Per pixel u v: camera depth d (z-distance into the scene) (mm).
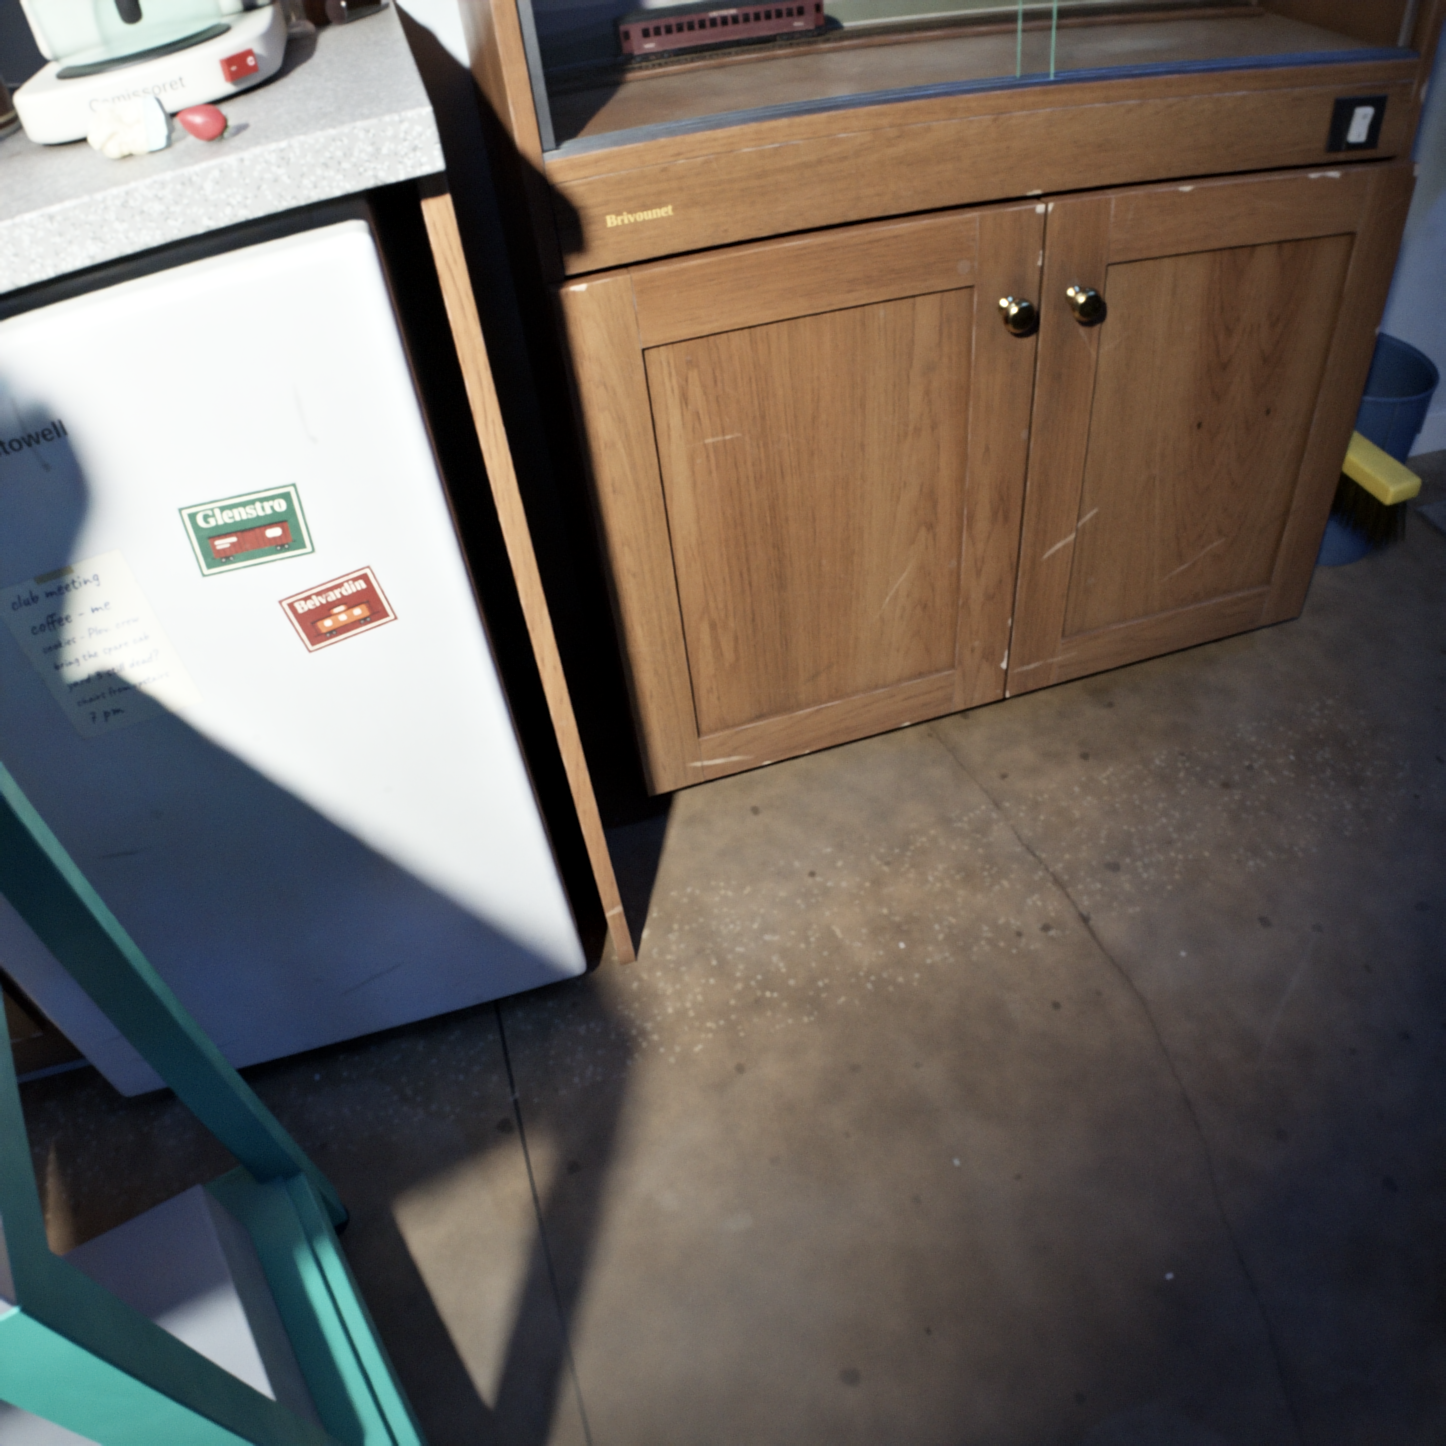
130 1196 1114
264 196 602
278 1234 924
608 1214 1069
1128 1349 924
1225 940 1210
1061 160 951
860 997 1214
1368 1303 917
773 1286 1004
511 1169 1110
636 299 927
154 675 812
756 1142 1108
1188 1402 884
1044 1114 1094
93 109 661
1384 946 1177
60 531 712
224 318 653
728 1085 1156
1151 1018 1155
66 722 815
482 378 764
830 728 1354
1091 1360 922
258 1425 489
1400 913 1204
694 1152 1107
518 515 847
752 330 984
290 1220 933
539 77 800
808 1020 1200
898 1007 1200
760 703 1305
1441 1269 926
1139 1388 899
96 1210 1104
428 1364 976
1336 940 1191
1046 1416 893
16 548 710
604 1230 1057
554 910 1127
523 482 1450
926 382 1070
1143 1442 866
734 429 1050
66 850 898
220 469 720
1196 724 1444
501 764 975
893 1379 932
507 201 1048
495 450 805
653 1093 1157
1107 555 1296
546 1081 1178
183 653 808
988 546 1226
